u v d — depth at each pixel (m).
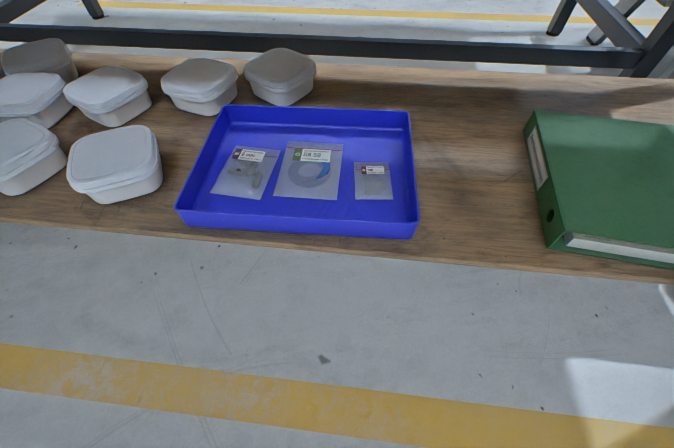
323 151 0.639
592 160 0.563
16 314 0.701
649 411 0.577
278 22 1.582
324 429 0.567
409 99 0.773
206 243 0.806
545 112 0.648
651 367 0.621
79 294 0.727
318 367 0.628
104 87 0.691
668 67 1.031
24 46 0.813
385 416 0.577
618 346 0.645
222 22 1.590
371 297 0.714
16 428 0.574
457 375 0.617
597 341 0.651
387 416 0.577
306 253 0.785
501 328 0.669
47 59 0.773
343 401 0.592
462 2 1.702
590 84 0.802
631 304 0.697
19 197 0.598
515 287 0.724
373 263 0.766
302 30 1.525
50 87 0.700
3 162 0.555
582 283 0.728
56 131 0.716
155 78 0.845
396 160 0.640
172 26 1.570
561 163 0.559
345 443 0.554
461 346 0.649
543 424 0.567
